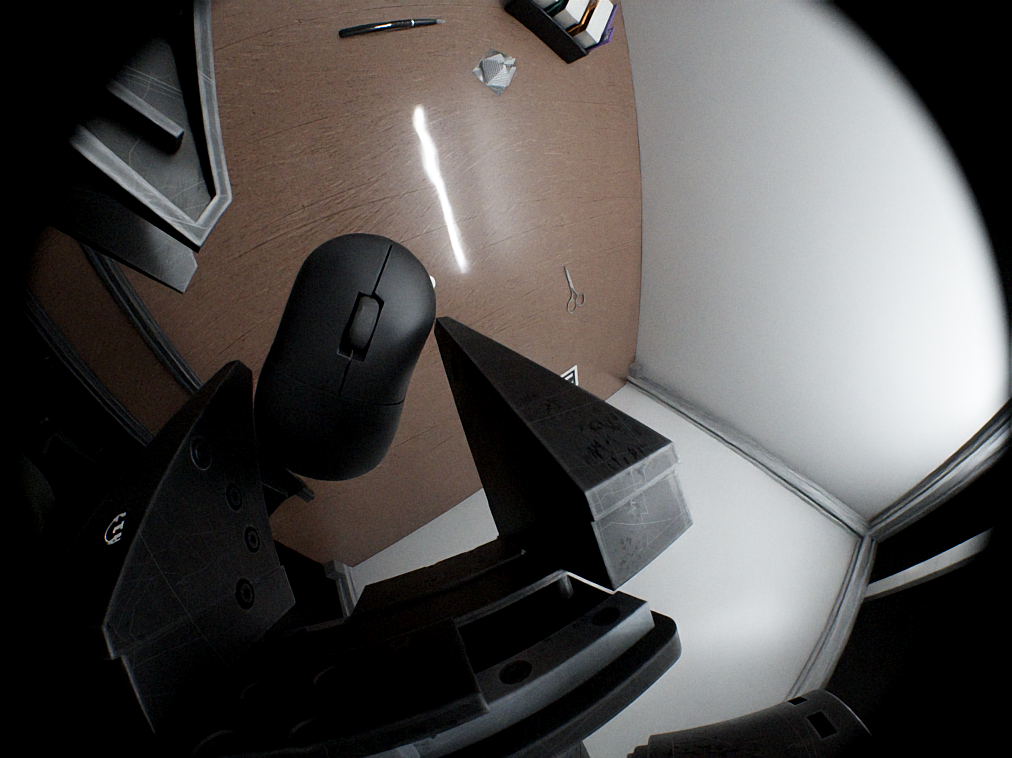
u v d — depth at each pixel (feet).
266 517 0.226
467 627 0.197
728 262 1.508
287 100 0.573
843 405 1.129
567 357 2.201
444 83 0.829
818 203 0.819
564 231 1.599
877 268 0.688
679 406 2.452
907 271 0.548
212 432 0.172
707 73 0.840
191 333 0.763
